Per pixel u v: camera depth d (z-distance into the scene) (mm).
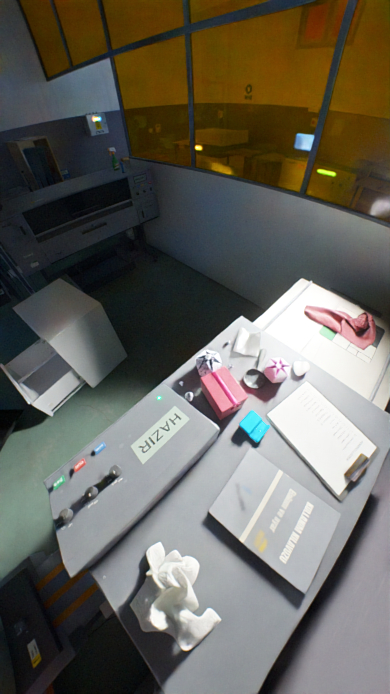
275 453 613
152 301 2599
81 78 2918
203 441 535
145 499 461
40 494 1406
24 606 578
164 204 2603
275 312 1062
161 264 3085
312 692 333
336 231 1431
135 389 1897
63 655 540
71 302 1566
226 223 2110
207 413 698
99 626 972
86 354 1662
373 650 307
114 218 2272
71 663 882
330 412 673
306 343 938
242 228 2009
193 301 2570
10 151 2866
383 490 620
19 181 3227
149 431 599
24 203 1802
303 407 689
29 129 2909
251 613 400
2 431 1582
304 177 1377
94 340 1664
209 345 866
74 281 2730
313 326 997
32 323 1450
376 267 1368
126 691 824
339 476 559
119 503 463
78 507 480
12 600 586
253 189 1692
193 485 573
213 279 2803
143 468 516
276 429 655
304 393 719
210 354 760
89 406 1812
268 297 2293
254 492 544
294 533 481
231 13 1021
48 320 1460
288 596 413
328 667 341
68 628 582
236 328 916
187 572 434
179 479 584
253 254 2101
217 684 331
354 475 546
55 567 691
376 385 779
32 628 545
